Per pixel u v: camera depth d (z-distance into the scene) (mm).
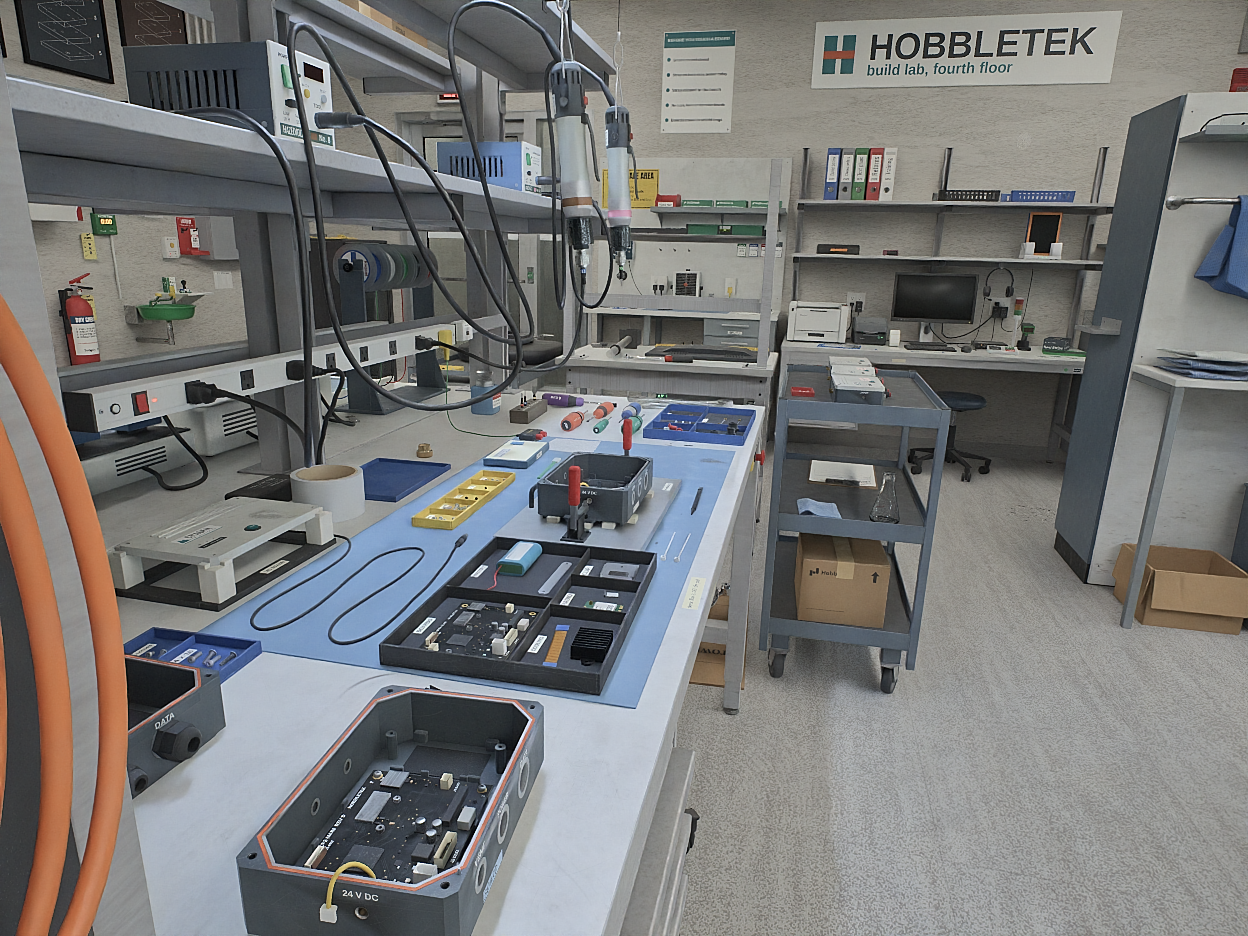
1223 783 2006
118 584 866
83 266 4152
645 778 589
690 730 2172
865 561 2296
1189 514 3033
